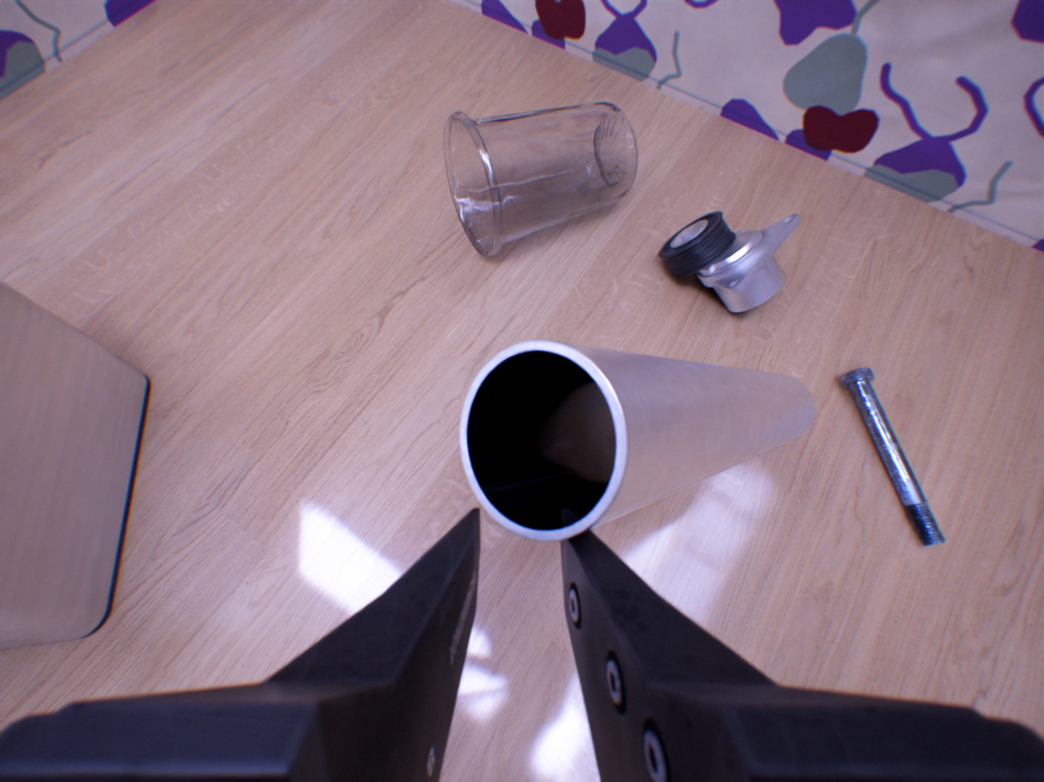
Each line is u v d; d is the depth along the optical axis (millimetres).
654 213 513
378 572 382
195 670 358
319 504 403
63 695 354
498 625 367
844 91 480
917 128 469
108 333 465
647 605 83
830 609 369
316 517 399
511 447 131
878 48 441
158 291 483
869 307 467
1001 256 488
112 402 397
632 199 520
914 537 388
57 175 541
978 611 368
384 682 66
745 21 482
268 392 441
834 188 523
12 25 562
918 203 514
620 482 96
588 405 162
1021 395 432
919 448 415
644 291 477
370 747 59
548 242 500
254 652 362
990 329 457
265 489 408
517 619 369
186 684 355
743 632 364
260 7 649
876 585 375
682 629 77
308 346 458
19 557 309
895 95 460
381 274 488
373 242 503
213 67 605
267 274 489
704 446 134
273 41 623
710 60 526
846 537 389
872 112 480
